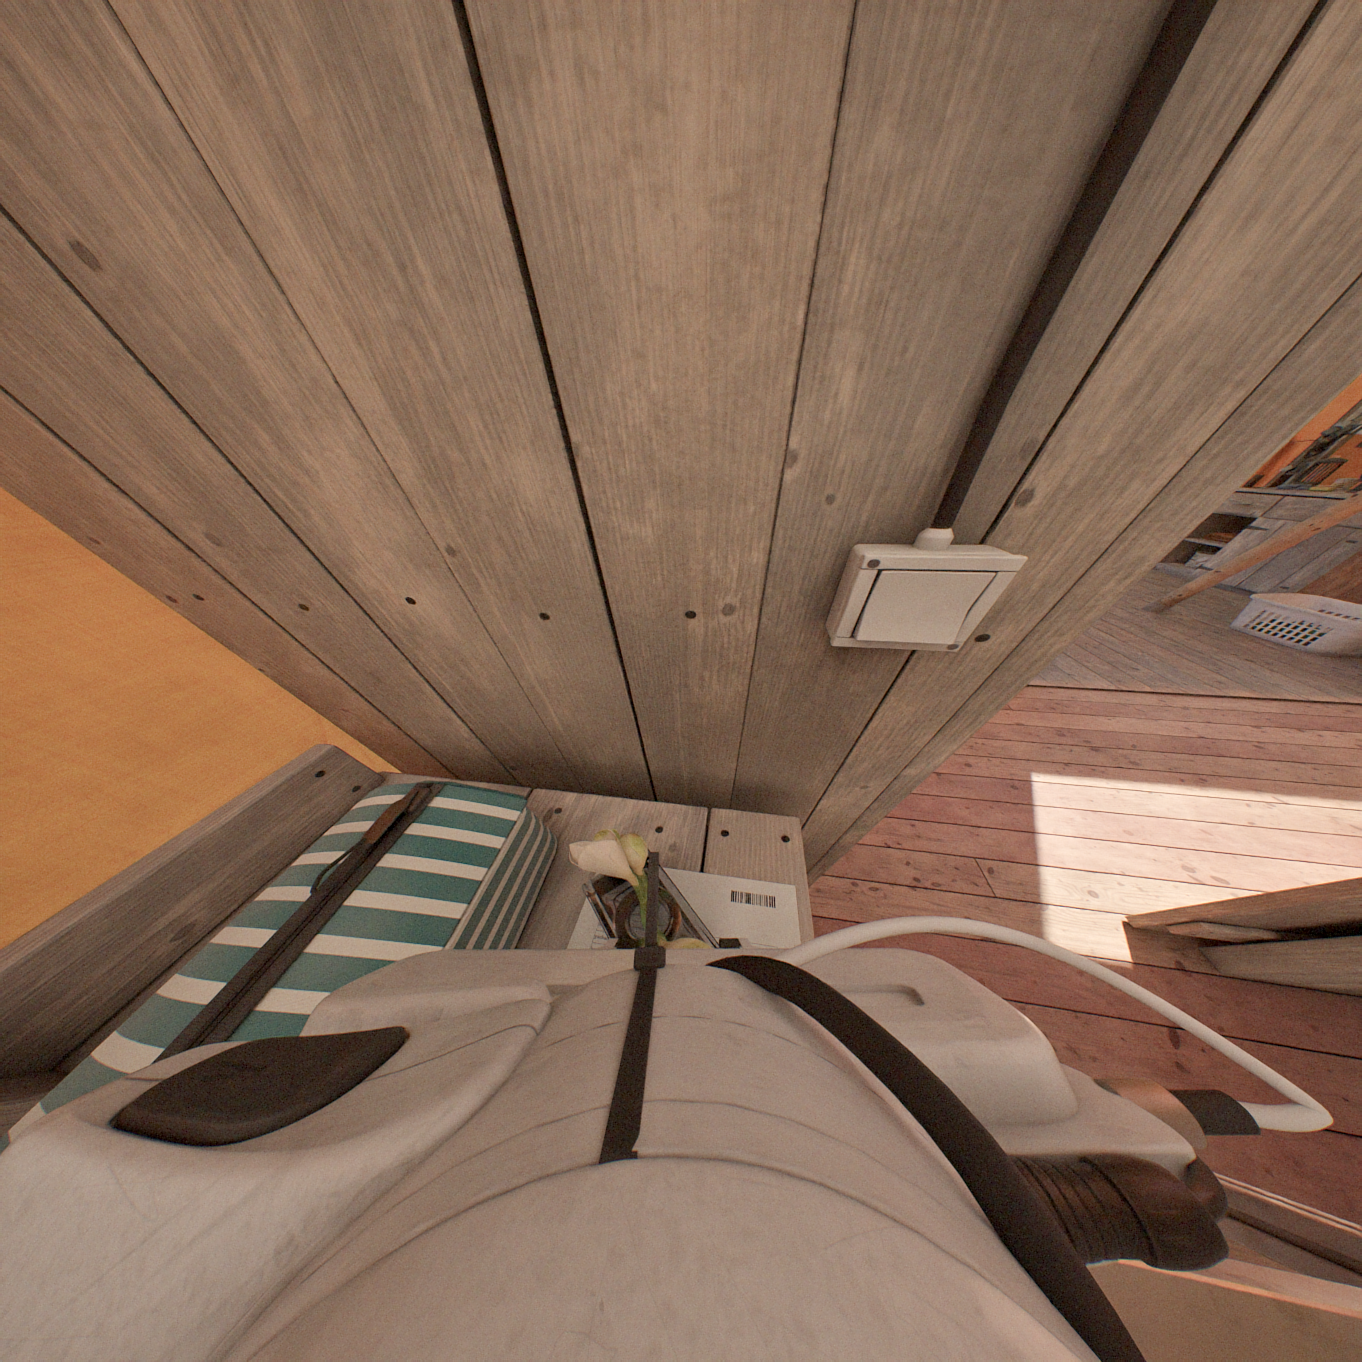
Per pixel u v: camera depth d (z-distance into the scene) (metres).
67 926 0.204
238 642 0.314
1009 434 0.134
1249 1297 0.168
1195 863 0.975
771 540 0.179
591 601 0.223
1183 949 0.808
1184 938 0.826
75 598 0.269
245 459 0.184
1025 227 0.100
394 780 0.389
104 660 0.283
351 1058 0.052
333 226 0.118
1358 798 1.142
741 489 0.162
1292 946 0.678
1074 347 0.115
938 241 0.103
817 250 0.109
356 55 0.094
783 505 0.165
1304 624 1.939
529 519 0.187
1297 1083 0.635
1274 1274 0.189
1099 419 0.127
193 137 0.108
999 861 0.991
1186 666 1.853
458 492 0.181
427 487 0.181
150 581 0.268
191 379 0.158
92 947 0.212
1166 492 0.141
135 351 0.153
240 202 0.116
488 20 0.088
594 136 0.098
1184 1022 0.084
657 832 0.327
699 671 0.259
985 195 0.097
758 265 0.111
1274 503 2.569
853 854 1.017
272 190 0.113
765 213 0.104
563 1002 0.059
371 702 0.370
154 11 0.093
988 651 0.210
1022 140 0.090
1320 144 0.085
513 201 0.109
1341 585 2.328
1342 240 0.094
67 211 0.124
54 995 0.201
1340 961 0.625
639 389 0.139
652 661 0.258
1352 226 0.093
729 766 0.363
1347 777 1.215
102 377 0.162
